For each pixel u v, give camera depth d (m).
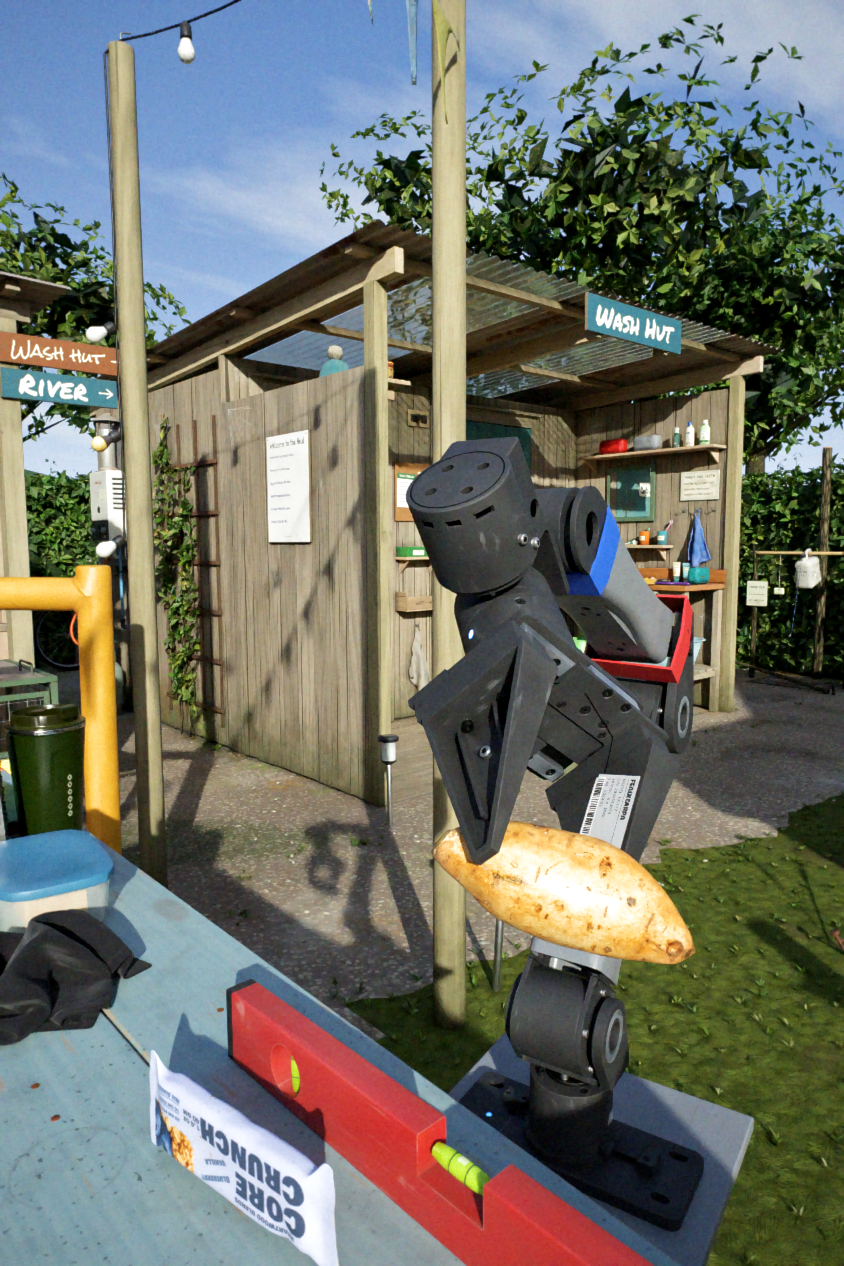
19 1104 0.542
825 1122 1.602
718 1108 0.693
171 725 5.056
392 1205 0.458
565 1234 0.376
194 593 4.632
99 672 1.952
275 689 4.093
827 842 3.089
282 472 3.871
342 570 3.593
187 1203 0.460
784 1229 1.354
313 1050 0.513
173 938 0.769
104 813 1.990
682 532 5.605
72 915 0.695
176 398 4.684
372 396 3.348
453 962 1.896
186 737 4.805
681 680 0.705
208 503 4.484
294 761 4.007
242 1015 0.570
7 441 2.866
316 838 3.154
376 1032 1.903
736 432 5.252
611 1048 0.604
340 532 3.584
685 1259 0.547
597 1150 0.619
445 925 1.888
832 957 2.236
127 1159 0.493
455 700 0.388
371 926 2.429
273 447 3.914
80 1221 0.448
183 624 4.752
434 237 1.746
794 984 2.101
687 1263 0.544
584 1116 0.612
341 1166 0.487
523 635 0.384
